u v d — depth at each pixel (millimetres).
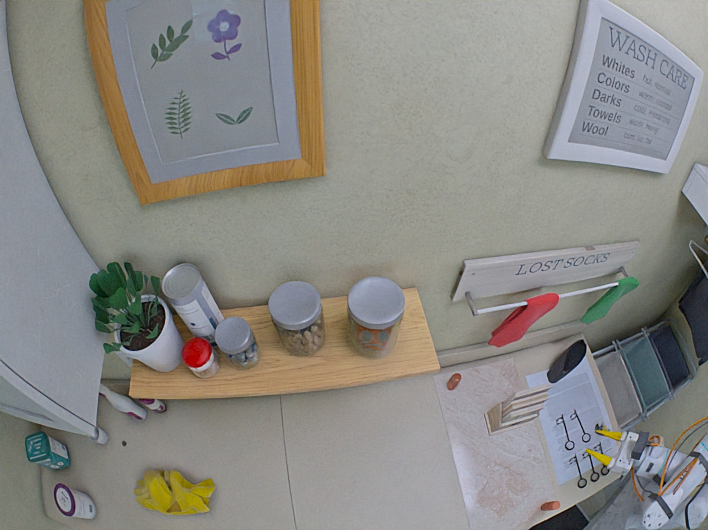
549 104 421
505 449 902
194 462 847
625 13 253
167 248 526
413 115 423
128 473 774
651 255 846
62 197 381
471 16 312
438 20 317
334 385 592
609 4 249
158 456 838
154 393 552
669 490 396
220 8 254
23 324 278
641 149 482
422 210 563
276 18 281
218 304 669
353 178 492
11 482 415
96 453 788
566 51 345
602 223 668
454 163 496
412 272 691
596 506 1356
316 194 503
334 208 531
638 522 597
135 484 755
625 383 1174
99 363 475
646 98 385
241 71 324
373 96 394
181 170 407
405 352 634
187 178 417
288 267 619
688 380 1103
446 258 674
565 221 642
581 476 801
